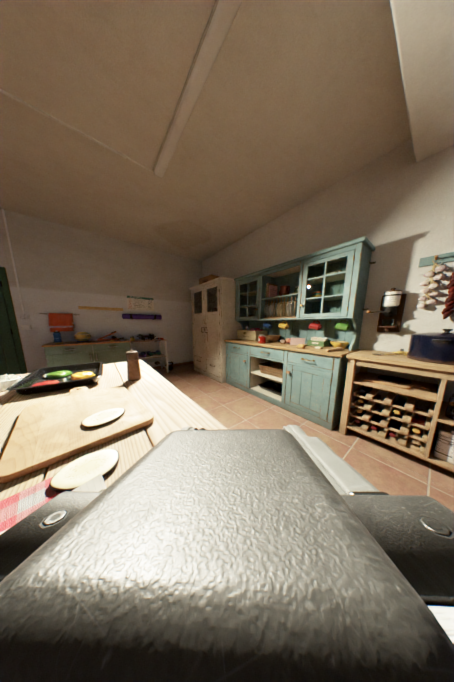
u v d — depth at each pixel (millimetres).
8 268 2007
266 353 1798
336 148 1257
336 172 1456
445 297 1145
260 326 2434
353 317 1344
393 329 1348
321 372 1402
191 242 2712
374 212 1379
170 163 1377
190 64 851
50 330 2244
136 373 717
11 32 759
